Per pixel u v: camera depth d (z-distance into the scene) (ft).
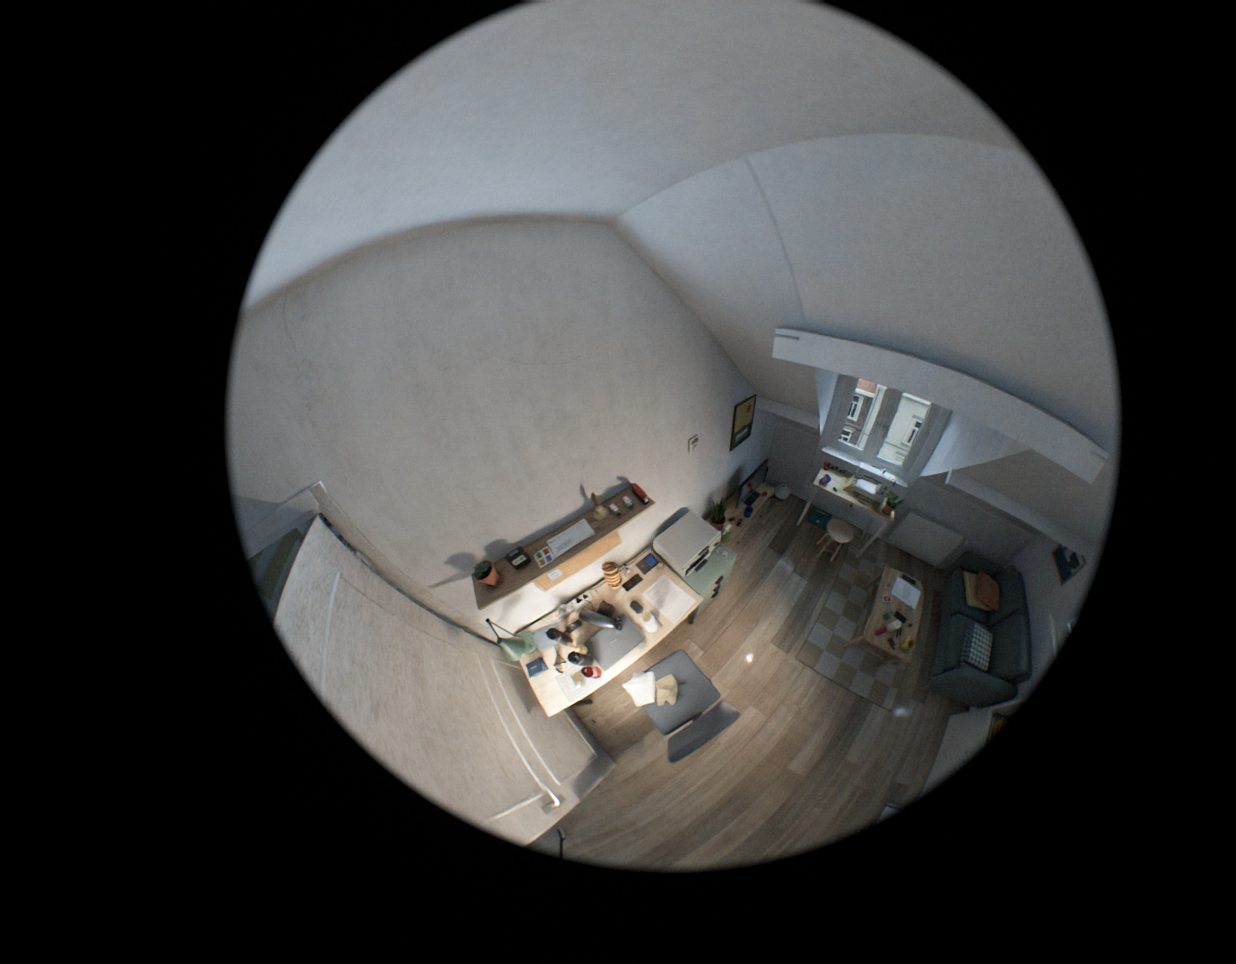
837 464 7.406
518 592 3.000
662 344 3.521
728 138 0.735
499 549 2.591
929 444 4.601
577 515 3.482
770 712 2.737
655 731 2.572
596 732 2.409
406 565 1.533
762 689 3.330
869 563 5.809
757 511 7.758
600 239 2.212
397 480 1.435
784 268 1.828
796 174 0.876
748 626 4.961
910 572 4.929
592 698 3.218
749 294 2.524
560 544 2.975
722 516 6.232
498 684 1.809
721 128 0.650
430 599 1.765
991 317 0.660
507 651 1.924
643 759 1.886
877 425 6.005
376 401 1.143
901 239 0.840
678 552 4.581
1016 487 1.444
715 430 5.622
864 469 5.789
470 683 1.332
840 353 2.148
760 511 7.785
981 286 0.585
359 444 1.049
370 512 1.175
